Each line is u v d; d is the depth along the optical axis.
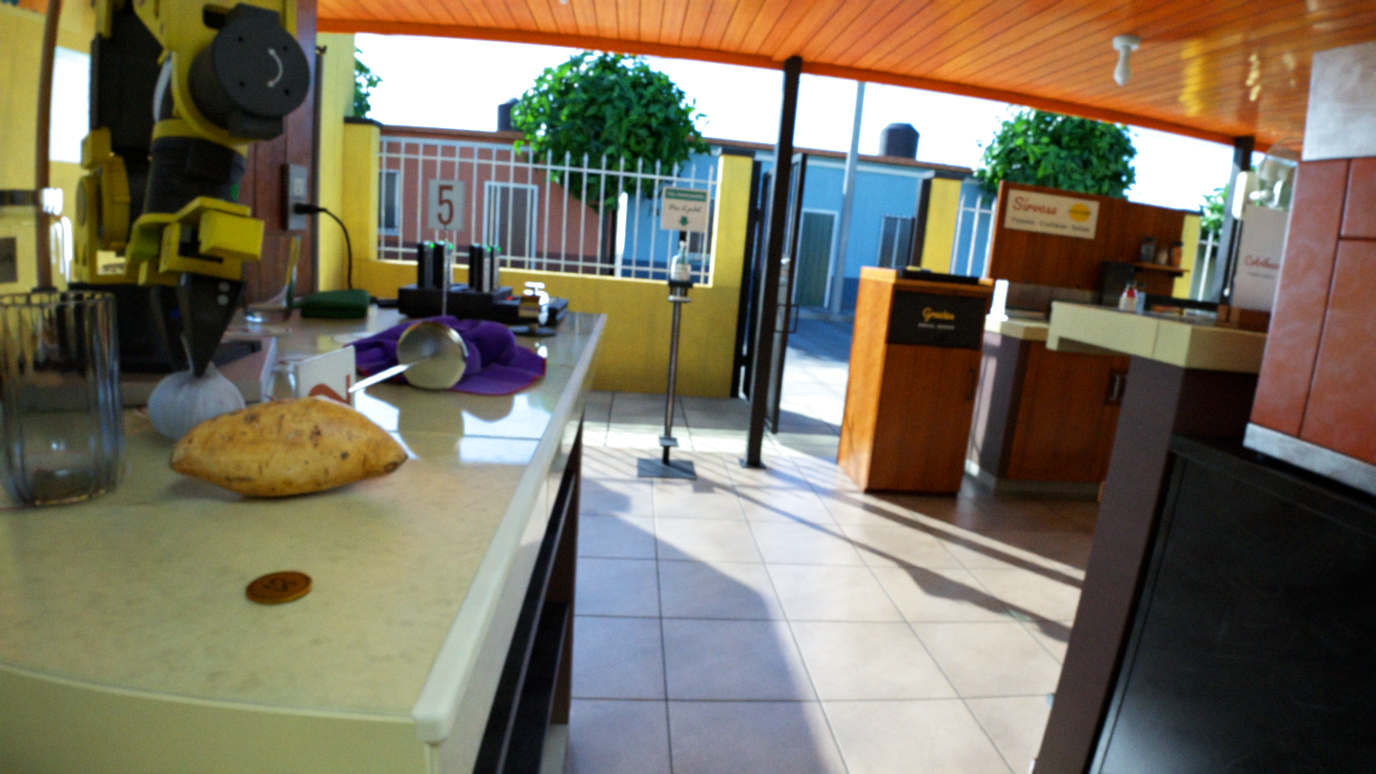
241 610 0.243
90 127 0.485
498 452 0.457
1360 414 0.788
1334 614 0.780
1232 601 0.952
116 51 0.474
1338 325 0.827
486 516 0.353
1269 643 0.877
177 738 0.196
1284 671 0.845
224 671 0.207
